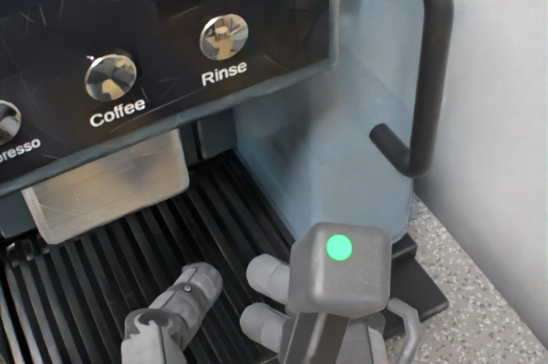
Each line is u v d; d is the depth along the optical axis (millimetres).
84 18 202
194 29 224
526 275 444
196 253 457
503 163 424
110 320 425
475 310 438
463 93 436
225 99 253
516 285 460
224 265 449
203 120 436
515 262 451
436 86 282
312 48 255
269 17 236
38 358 379
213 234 435
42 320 397
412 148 313
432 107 291
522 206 421
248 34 237
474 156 452
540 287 433
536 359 410
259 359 375
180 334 242
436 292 431
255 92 258
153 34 218
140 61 223
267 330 282
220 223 473
